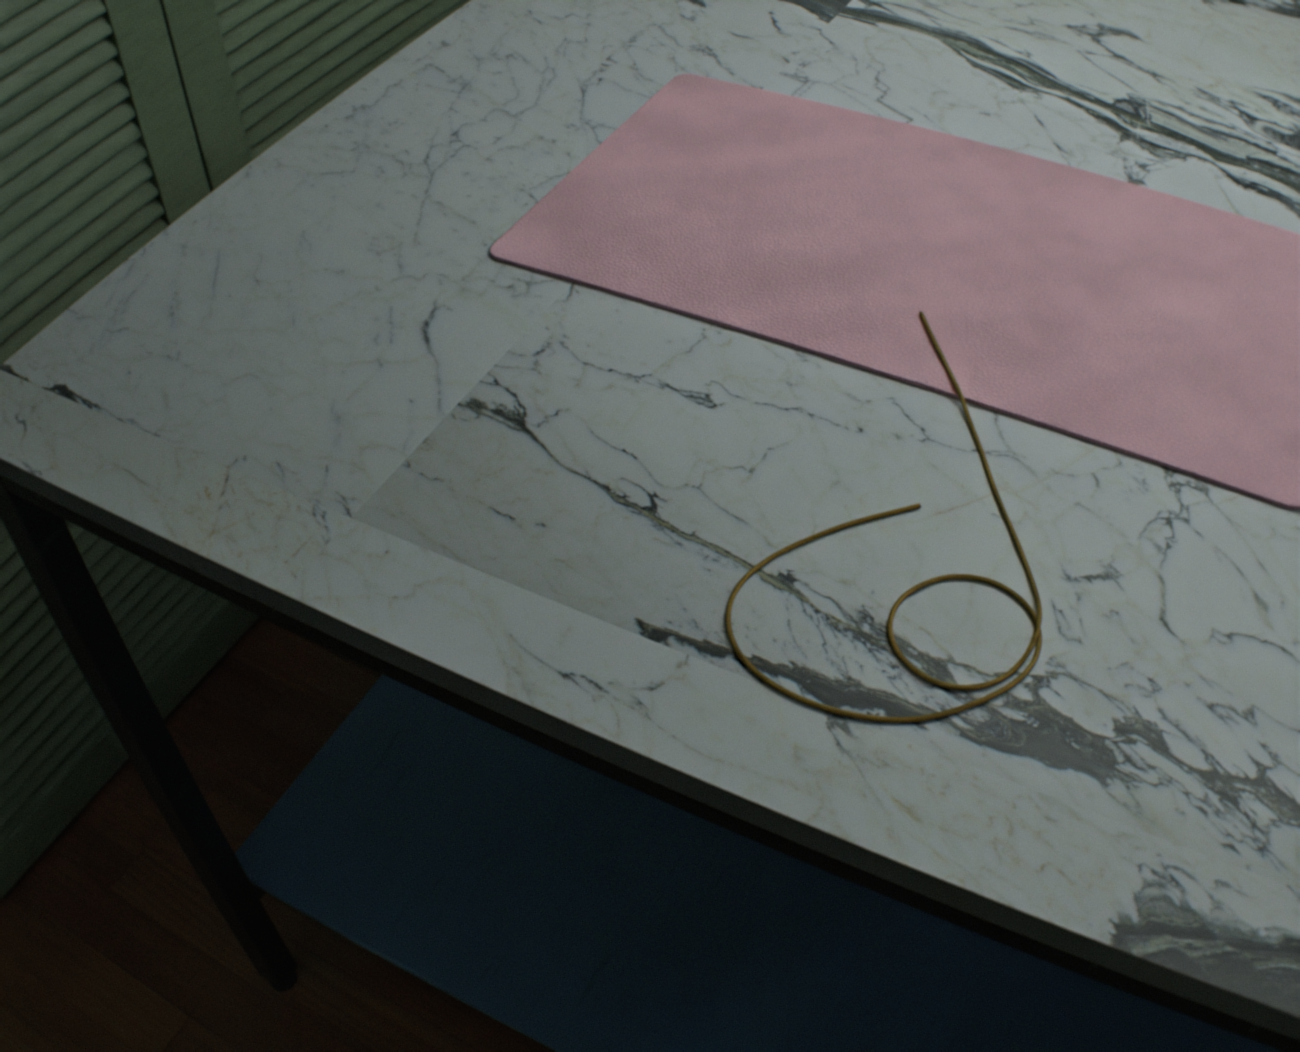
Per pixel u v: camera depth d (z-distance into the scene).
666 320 0.937
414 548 0.805
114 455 0.882
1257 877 0.614
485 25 1.277
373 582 0.789
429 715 1.536
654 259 0.981
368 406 0.896
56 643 1.595
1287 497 0.781
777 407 0.869
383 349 0.937
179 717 1.840
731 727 0.703
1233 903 0.606
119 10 1.348
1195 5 1.252
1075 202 1.006
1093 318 0.908
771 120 1.109
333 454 0.866
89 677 1.125
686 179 1.053
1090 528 0.780
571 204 1.038
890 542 0.784
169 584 1.749
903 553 0.777
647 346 0.919
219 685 1.875
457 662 0.745
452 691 0.757
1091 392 0.856
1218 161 1.047
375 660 0.805
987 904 0.628
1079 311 0.914
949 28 1.222
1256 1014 0.577
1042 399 0.854
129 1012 1.530
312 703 1.845
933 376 0.875
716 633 0.747
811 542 0.788
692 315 0.936
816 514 0.803
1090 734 0.682
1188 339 0.887
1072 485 0.805
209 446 0.880
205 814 1.296
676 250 0.987
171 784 1.234
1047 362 0.879
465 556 0.798
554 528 0.809
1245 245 0.960
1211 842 0.631
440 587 0.783
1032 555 0.769
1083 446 0.828
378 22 1.732
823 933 1.317
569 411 0.879
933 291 0.937
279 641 1.924
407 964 1.322
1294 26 1.221
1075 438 0.833
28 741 1.607
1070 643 0.724
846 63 1.180
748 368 0.897
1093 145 1.069
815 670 0.725
